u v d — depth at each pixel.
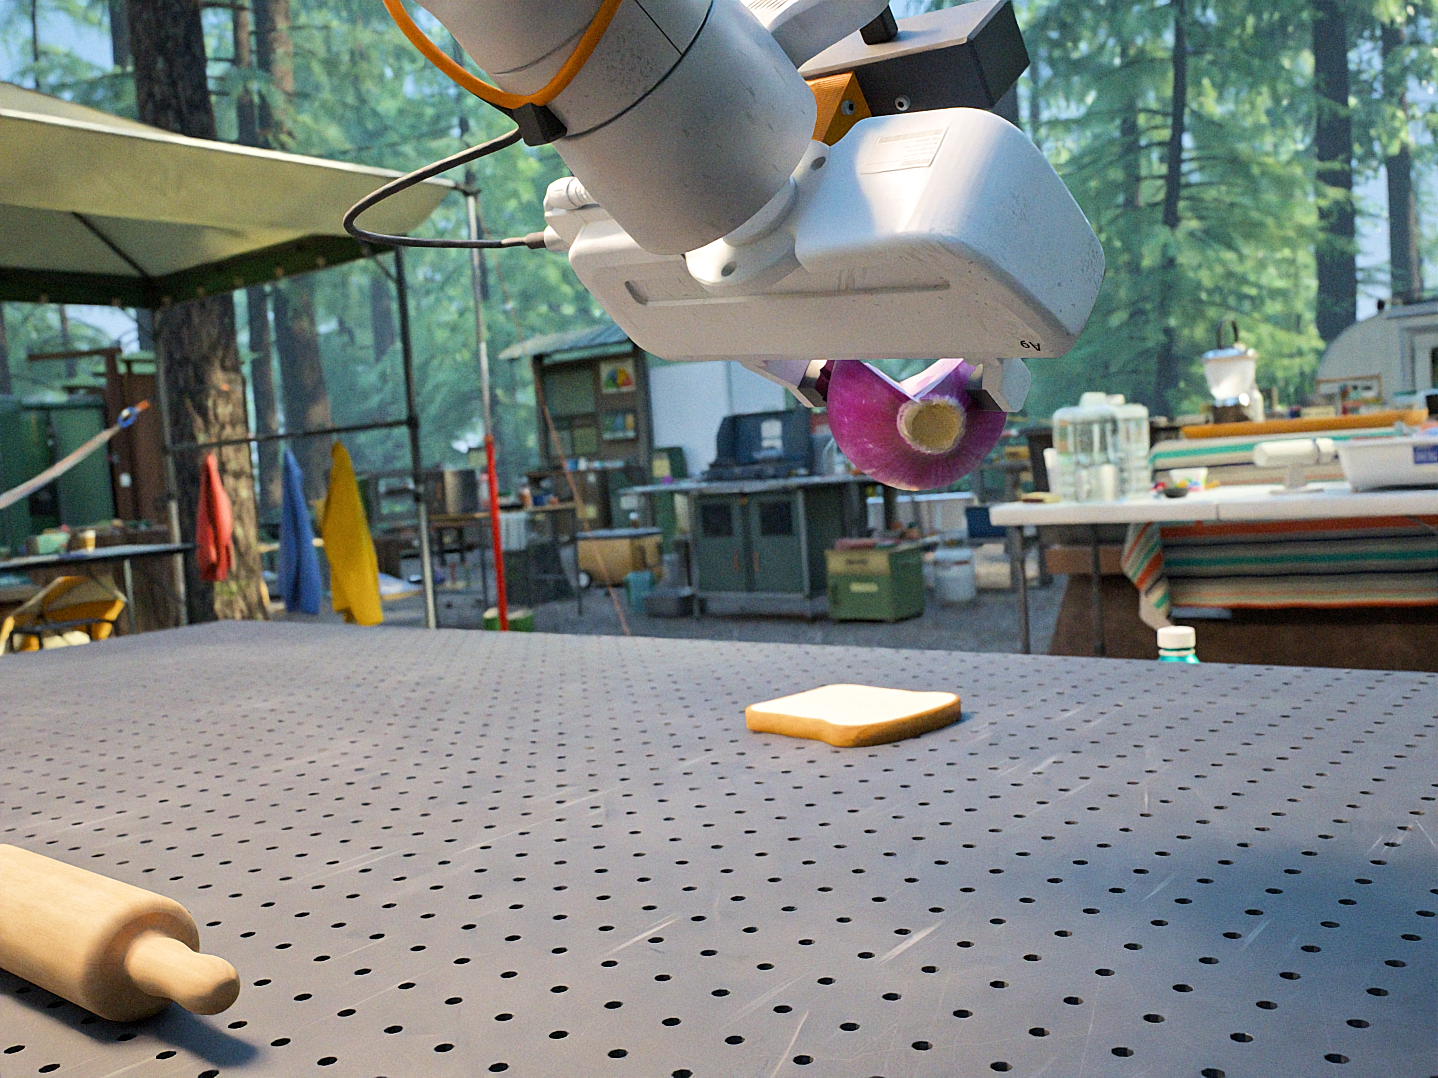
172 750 0.900
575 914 0.512
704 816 0.639
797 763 0.734
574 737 0.847
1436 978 0.400
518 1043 0.400
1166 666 0.948
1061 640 4.368
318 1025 0.424
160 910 0.439
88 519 12.744
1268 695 0.824
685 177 0.384
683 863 0.571
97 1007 0.425
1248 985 0.404
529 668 1.156
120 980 0.427
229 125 20.432
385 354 35.759
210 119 7.474
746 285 0.426
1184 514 3.149
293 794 0.746
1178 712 0.794
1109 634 4.263
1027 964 0.433
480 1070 0.384
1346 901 0.470
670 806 0.662
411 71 30.040
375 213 4.659
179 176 4.008
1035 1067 0.362
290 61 18.686
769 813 0.636
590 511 15.737
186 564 6.089
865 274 0.419
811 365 0.532
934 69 0.428
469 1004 0.432
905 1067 0.367
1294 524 3.666
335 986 0.456
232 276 6.303
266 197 4.289
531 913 0.517
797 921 0.487
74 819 0.724
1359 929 0.442
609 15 0.345
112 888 0.450
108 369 12.177
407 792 0.734
